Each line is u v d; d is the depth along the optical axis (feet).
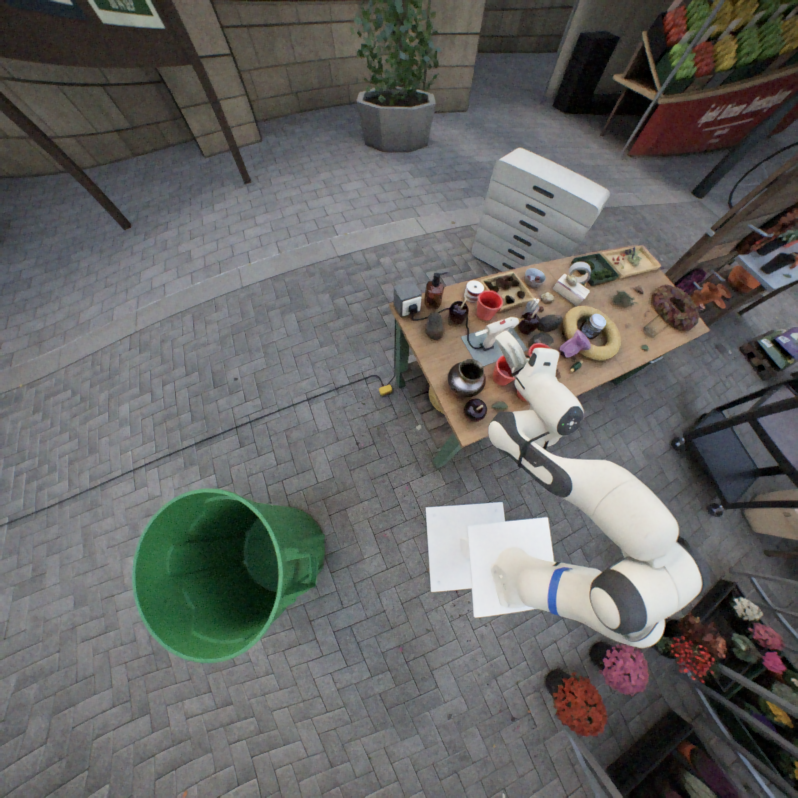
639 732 4.062
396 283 7.499
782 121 13.333
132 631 4.415
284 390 6.312
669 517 1.127
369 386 6.412
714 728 3.935
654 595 1.059
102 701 3.968
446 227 8.441
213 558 4.156
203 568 3.857
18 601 4.438
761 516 5.142
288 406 6.152
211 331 6.829
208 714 4.026
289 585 3.104
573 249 5.930
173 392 6.217
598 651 4.420
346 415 6.174
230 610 3.681
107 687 4.042
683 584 1.062
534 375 1.991
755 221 3.564
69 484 5.316
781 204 3.387
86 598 4.539
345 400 6.279
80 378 6.282
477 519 5.460
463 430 3.362
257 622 3.405
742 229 3.650
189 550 3.624
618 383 6.545
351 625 4.789
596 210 4.909
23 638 4.245
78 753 3.742
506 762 3.923
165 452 5.720
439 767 3.897
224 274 7.537
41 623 4.326
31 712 3.903
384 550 5.258
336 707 4.244
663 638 3.734
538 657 4.617
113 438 5.758
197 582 3.608
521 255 7.000
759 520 5.209
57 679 4.047
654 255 8.773
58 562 4.729
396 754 3.969
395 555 5.234
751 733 4.005
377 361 6.636
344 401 6.270
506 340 2.118
